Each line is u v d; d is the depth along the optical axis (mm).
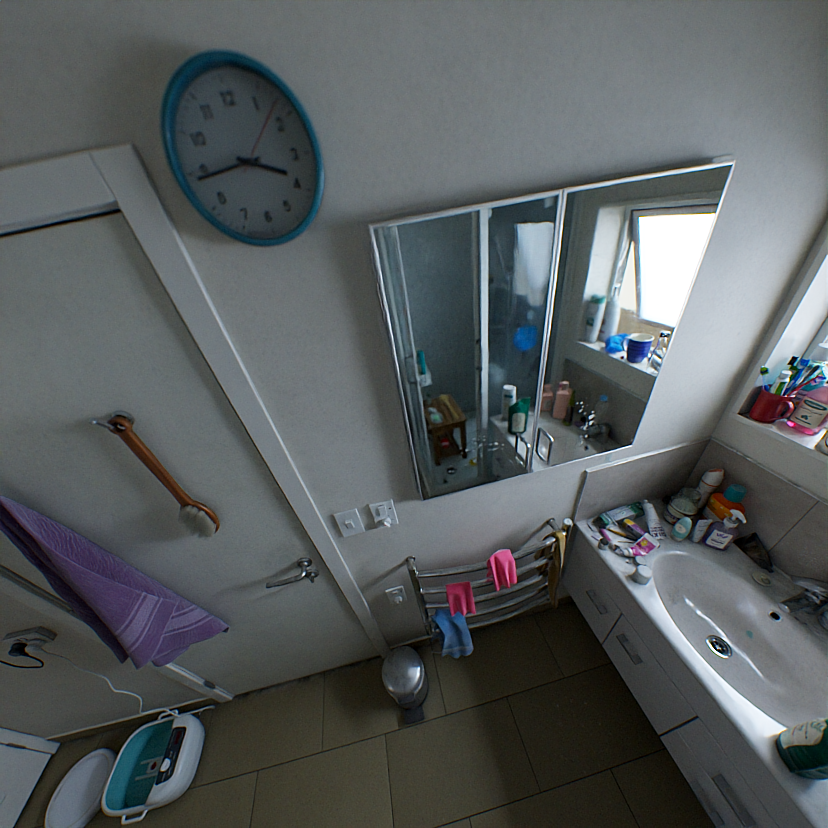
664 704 924
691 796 1044
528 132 487
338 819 1133
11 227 427
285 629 1234
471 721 1311
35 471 647
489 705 1346
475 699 1371
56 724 1338
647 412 919
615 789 1089
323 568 1046
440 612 1192
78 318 510
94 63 362
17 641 911
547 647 1491
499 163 503
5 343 508
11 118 372
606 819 1036
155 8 349
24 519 650
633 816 1032
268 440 701
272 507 841
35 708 1220
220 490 773
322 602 1170
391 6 385
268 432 689
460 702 1370
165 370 586
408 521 985
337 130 443
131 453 668
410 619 1393
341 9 379
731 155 560
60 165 397
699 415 977
